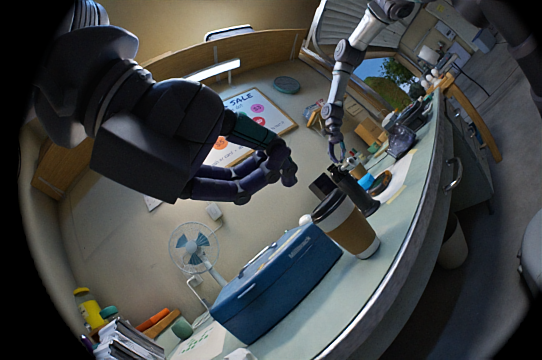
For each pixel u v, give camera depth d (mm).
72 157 404
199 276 598
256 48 1183
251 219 803
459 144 483
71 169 419
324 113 521
